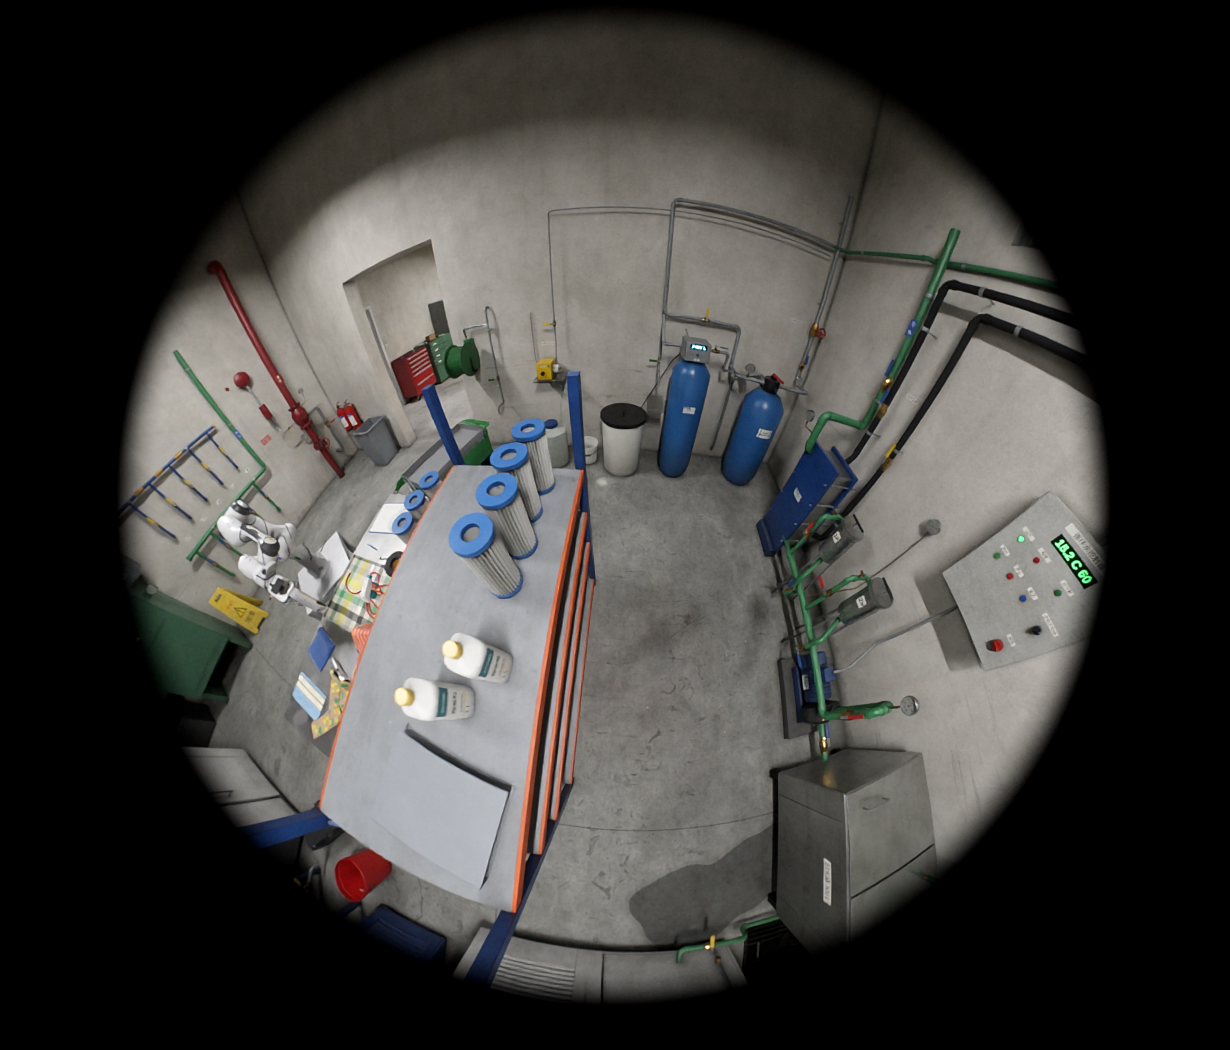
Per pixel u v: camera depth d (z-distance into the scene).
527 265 1.468
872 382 1.134
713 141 0.636
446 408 3.720
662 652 1.517
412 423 3.472
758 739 1.057
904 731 0.546
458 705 0.384
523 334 1.949
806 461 1.525
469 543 0.477
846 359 1.348
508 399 2.480
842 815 0.343
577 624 1.093
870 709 0.571
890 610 0.944
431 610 0.599
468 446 1.717
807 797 0.548
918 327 0.628
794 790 0.642
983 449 0.435
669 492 2.467
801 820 0.493
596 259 1.447
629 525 2.205
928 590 0.707
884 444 1.102
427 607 0.603
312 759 0.566
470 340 1.944
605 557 1.998
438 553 0.727
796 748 0.960
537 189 0.985
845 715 0.675
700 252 1.323
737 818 0.720
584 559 1.318
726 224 1.110
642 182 0.950
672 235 1.208
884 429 1.090
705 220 1.119
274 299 0.945
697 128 0.581
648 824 0.756
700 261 1.380
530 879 0.213
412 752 0.309
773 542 1.933
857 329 1.151
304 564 0.831
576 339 1.993
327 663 0.573
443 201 0.930
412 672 0.471
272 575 0.470
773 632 1.550
